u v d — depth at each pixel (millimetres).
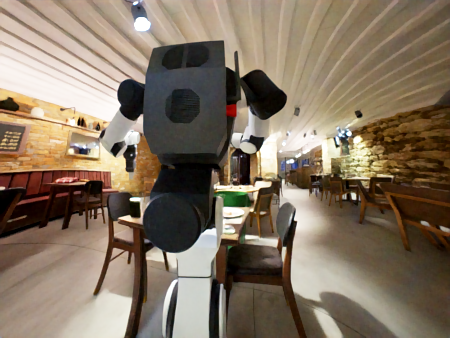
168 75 372
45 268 1558
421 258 1888
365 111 3945
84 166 3805
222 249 818
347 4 1386
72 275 1403
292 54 2056
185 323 391
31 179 2774
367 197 2624
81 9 1437
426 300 1378
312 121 5165
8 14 1628
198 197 326
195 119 368
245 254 1055
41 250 1861
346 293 1226
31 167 2877
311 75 2506
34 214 2540
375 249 1857
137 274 936
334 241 1961
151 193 336
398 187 1968
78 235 2114
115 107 4018
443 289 1540
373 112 4015
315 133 5891
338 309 1106
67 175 3256
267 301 1091
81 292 1230
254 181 7177
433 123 3329
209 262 435
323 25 1542
